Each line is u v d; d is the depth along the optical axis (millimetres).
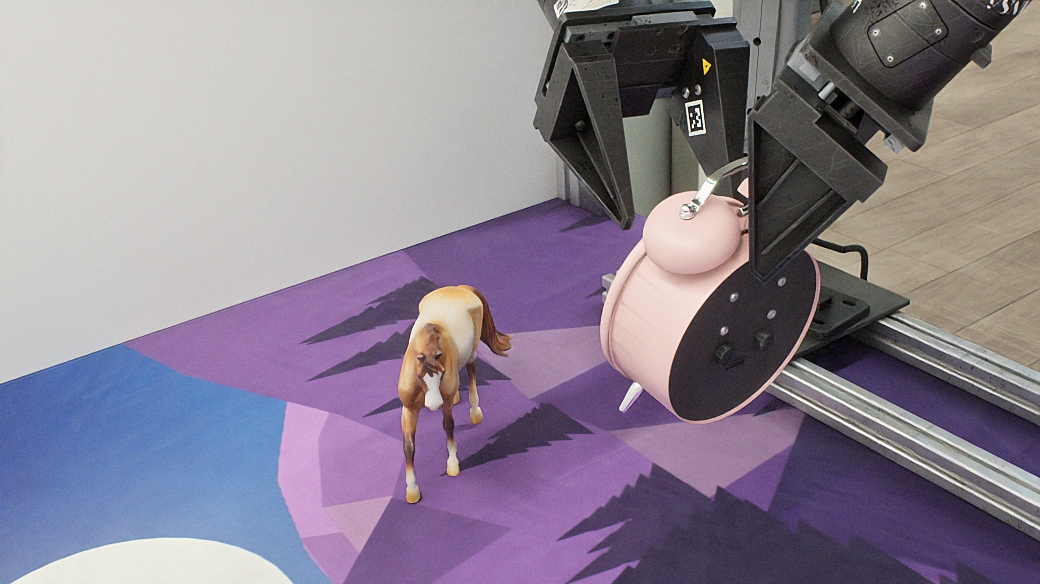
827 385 1040
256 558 923
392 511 967
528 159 1454
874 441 1000
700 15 749
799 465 994
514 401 1099
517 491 982
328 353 1191
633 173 2771
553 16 772
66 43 1097
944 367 1091
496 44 1371
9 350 1163
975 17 623
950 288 2899
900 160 3613
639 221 1428
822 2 1037
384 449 1043
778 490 966
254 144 1240
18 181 1114
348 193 1325
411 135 1347
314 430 1074
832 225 3239
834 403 1025
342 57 1264
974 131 3793
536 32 1398
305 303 1286
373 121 1312
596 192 726
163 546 941
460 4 1326
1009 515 910
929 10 581
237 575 907
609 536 927
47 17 1080
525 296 1276
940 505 939
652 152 2784
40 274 1156
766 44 1039
